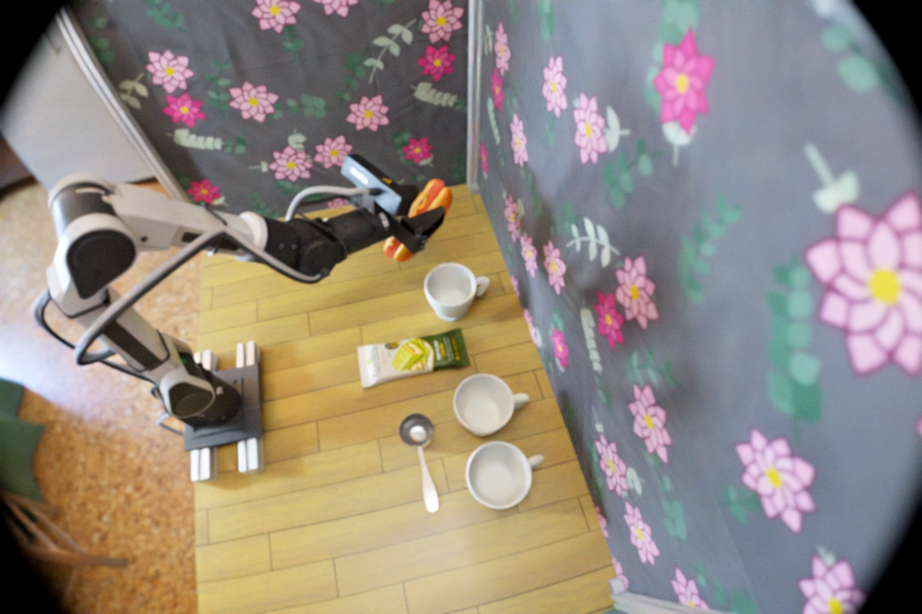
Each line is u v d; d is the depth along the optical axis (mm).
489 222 923
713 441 327
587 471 643
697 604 385
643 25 296
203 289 844
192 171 772
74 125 1731
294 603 579
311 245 541
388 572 602
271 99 697
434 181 698
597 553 612
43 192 2141
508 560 609
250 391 701
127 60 571
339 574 600
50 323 1721
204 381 569
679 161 299
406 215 579
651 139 325
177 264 396
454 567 605
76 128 1747
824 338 211
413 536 626
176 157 738
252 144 761
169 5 528
